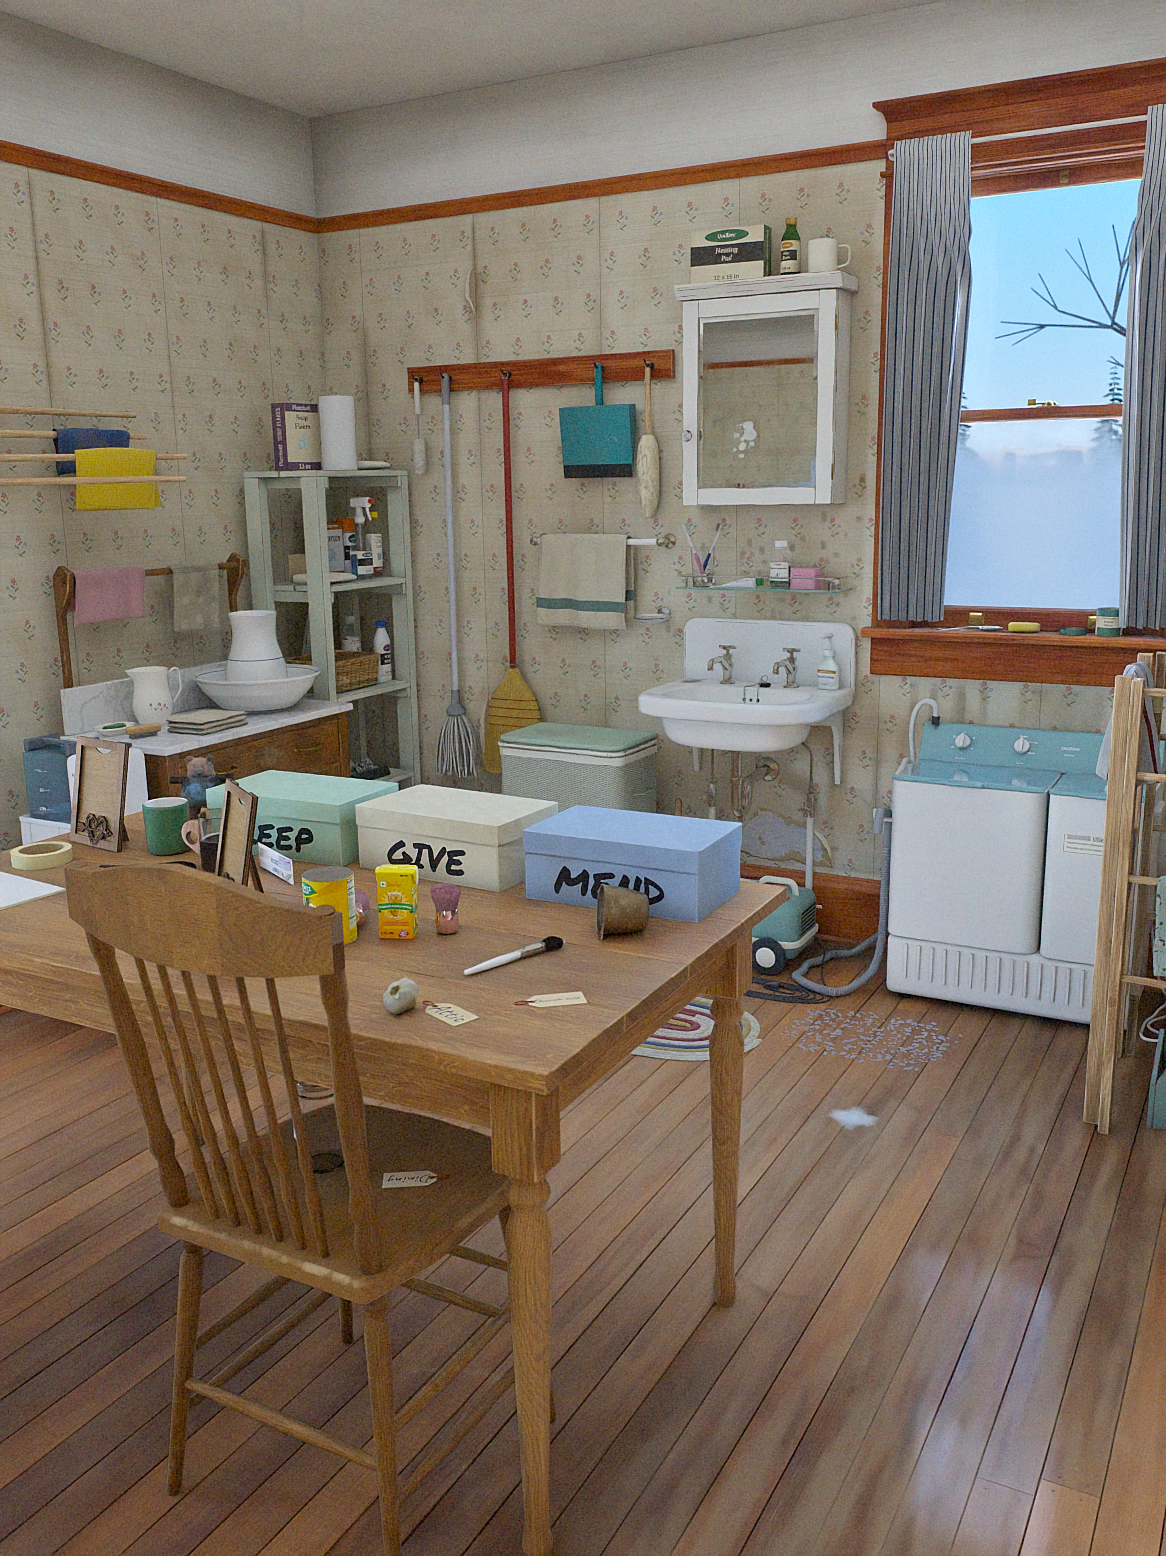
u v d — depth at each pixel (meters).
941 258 3.526
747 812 3.975
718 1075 2.211
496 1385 1.916
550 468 4.292
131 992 1.828
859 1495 1.879
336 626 4.824
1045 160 3.424
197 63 3.866
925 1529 1.816
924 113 3.515
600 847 2.068
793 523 3.938
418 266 4.378
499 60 3.888
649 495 4.068
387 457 4.589
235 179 4.188
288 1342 2.237
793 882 3.888
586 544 4.191
